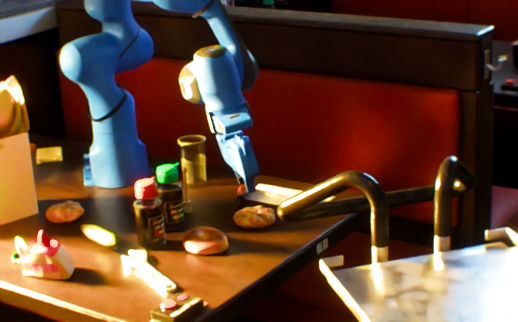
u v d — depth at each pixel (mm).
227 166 3015
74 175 2592
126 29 2390
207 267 2009
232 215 2269
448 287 1502
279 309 2528
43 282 1979
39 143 2879
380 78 2659
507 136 4089
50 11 3270
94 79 2376
